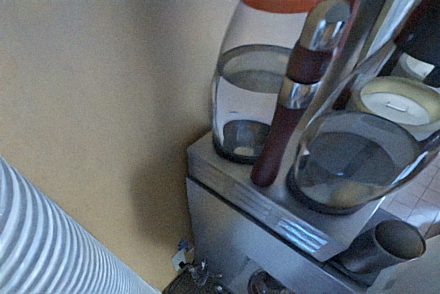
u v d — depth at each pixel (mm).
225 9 196
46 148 163
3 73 121
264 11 147
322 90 554
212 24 197
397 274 1652
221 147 267
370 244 203
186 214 438
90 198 226
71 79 146
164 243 453
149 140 233
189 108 246
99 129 184
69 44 133
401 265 1699
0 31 110
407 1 426
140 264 433
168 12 163
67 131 166
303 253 264
